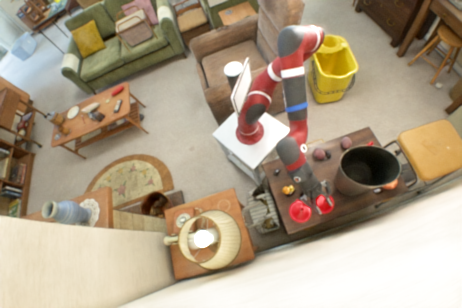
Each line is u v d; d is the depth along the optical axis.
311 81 1.998
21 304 0.394
